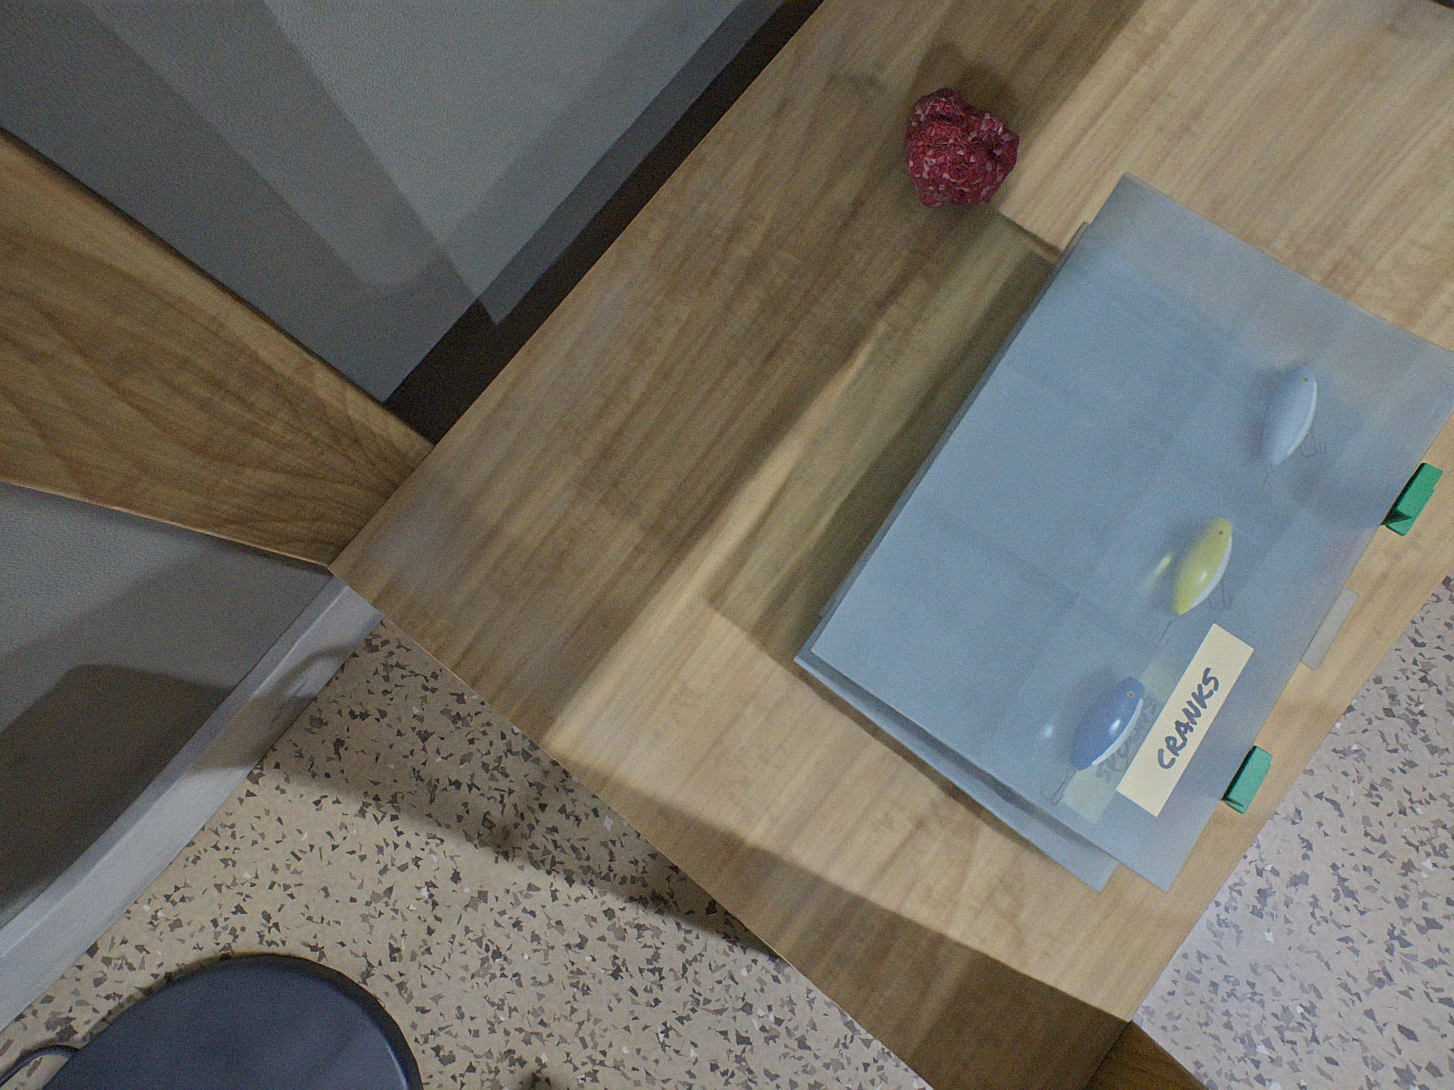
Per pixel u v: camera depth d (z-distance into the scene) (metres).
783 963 0.637
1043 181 0.487
